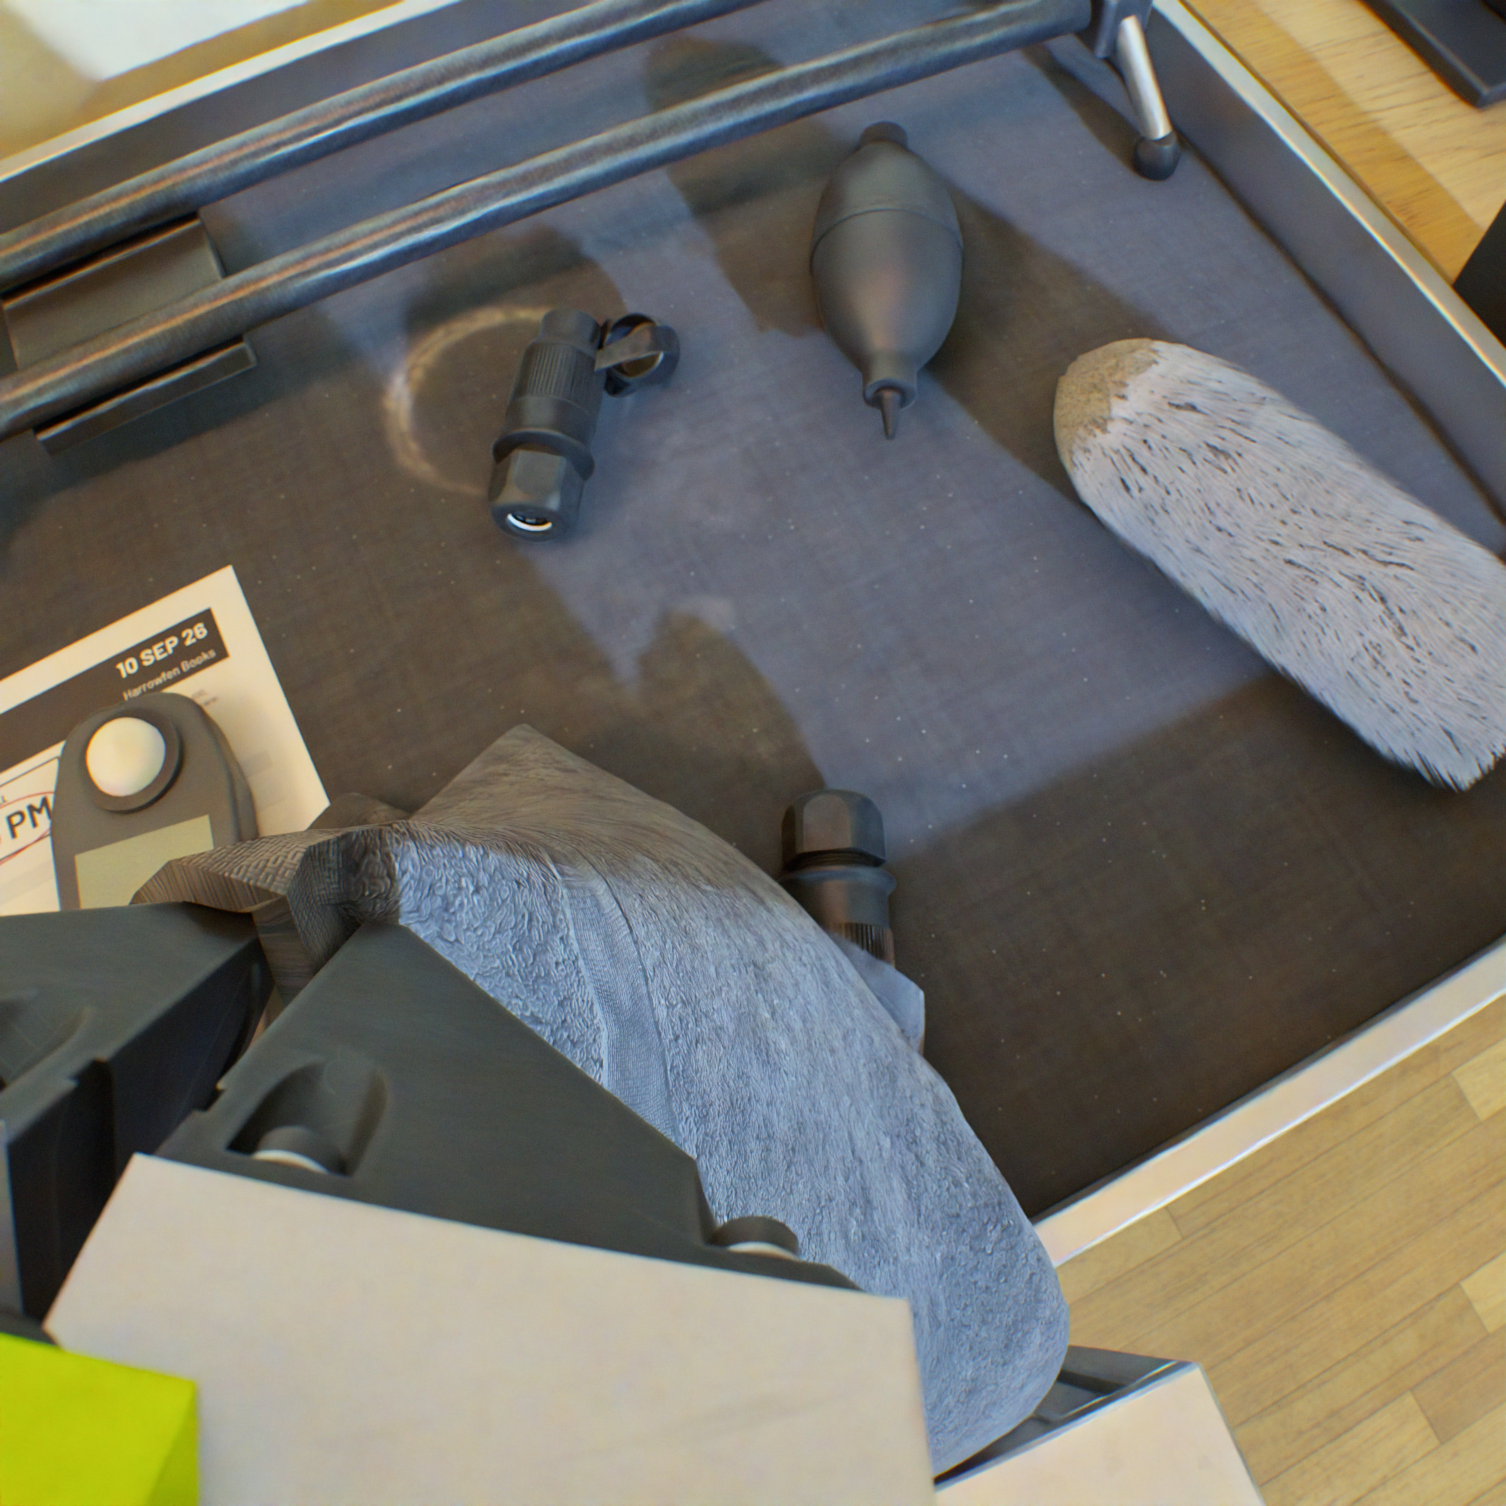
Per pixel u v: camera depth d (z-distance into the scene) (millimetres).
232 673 422
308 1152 73
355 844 123
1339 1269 1160
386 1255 63
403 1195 71
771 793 403
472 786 330
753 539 437
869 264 420
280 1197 65
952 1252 282
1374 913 385
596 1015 165
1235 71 470
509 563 436
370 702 417
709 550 436
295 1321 58
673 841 262
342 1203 66
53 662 426
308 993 102
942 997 379
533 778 334
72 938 100
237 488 450
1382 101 499
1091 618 424
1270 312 473
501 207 424
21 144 509
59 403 402
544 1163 80
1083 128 511
